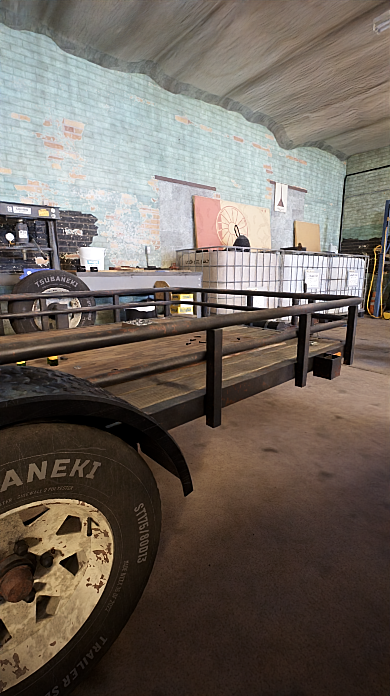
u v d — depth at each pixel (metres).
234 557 0.974
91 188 3.734
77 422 0.602
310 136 5.175
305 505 1.193
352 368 2.896
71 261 3.736
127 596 0.688
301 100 4.526
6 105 3.104
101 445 0.593
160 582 0.894
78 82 3.456
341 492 1.262
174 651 0.727
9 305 2.193
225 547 1.010
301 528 1.084
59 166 3.488
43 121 3.321
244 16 3.010
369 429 1.769
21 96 3.166
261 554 0.984
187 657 0.715
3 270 3.337
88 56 3.427
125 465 0.632
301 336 1.388
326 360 1.498
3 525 0.557
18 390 0.495
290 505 1.193
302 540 1.035
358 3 2.854
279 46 3.429
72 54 3.366
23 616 0.611
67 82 3.391
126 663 0.703
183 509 1.175
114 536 0.659
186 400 1.007
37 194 3.404
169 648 0.733
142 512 0.678
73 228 3.691
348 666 0.695
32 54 3.159
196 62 3.676
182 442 1.643
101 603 0.660
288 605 0.829
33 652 0.600
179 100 4.222
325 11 2.911
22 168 3.281
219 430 1.767
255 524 1.103
